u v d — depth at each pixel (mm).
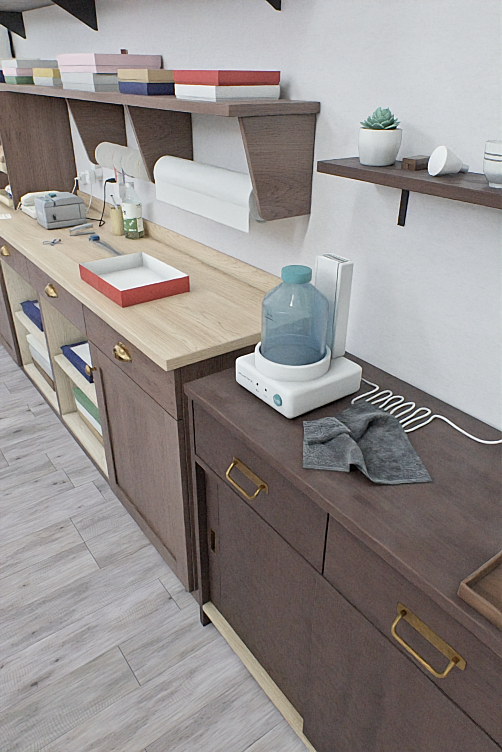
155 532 1808
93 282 1662
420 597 821
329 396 1172
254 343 1409
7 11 2621
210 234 1840
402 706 943
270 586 1279
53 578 1831
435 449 1056
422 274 1187
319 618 1090
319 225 1403
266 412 1165
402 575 841
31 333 2602
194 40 1610
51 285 1953
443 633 802
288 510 1065
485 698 769
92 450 2283
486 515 900
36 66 2350
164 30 1721
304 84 1309
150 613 1716
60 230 2260
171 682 1524
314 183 1375
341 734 1153
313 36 1245
